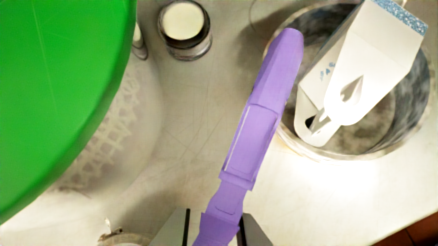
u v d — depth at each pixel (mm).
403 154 472
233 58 509
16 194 233
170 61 512
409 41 380
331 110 353
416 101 429
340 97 387
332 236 454
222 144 484
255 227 191
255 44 512
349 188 465
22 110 238
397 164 469
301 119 416
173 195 473
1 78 238
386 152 393
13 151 235
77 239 466
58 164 241
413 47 378
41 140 237
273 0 525
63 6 251
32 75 241
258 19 520
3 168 234
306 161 475
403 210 457
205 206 468
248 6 525
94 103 245
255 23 519
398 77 363
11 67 239
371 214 458
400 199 460
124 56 261
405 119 439
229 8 525
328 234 455
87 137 253
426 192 460
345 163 423
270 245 176
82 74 246
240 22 520
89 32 251
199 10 474
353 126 477
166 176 478
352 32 364
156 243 167
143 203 472
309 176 471
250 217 201
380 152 393
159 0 533
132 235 404
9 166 234
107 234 426
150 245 165
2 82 238
